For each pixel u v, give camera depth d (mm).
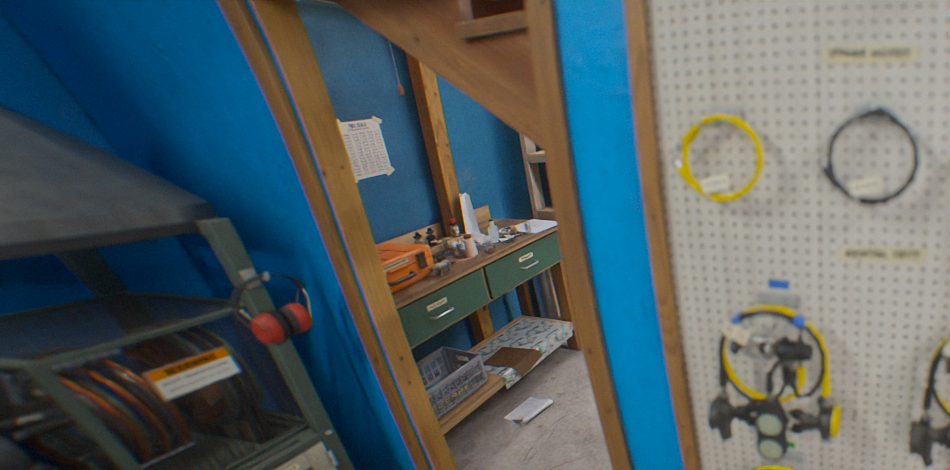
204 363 1202
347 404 1674
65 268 1414
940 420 1054
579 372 2856
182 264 1591
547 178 3516
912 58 818
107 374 1203
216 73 1231
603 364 1203
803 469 1196
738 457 1233
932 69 818
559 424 2392
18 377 1050
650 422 1259
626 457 1310
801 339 942
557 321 3026
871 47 828
